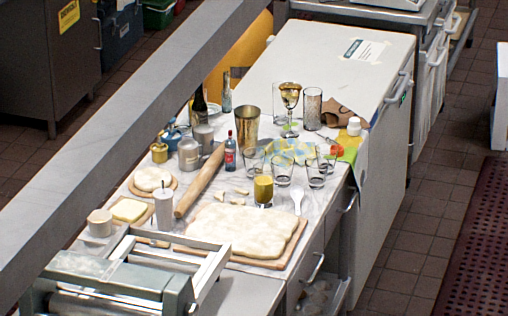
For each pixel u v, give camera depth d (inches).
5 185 233.32
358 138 175.77
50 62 238.99
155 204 153.16
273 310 142.49
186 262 146.14
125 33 282.25
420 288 204.45
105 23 271.83
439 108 250.58
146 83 46.74
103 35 271.12
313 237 157.57
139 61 280.75
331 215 165.45
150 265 148.65
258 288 144.55
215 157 167.99
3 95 246.52
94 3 252.45
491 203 226.57
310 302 182.72
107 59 274.96
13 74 243.20
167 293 124.40
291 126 179.11
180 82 47.90
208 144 171.13
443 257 212.44
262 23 233.17
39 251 38.32
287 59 202.14
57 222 39.24
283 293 145.74
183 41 50.06
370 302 201.14
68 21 242.26
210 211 156.22
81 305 130.74
